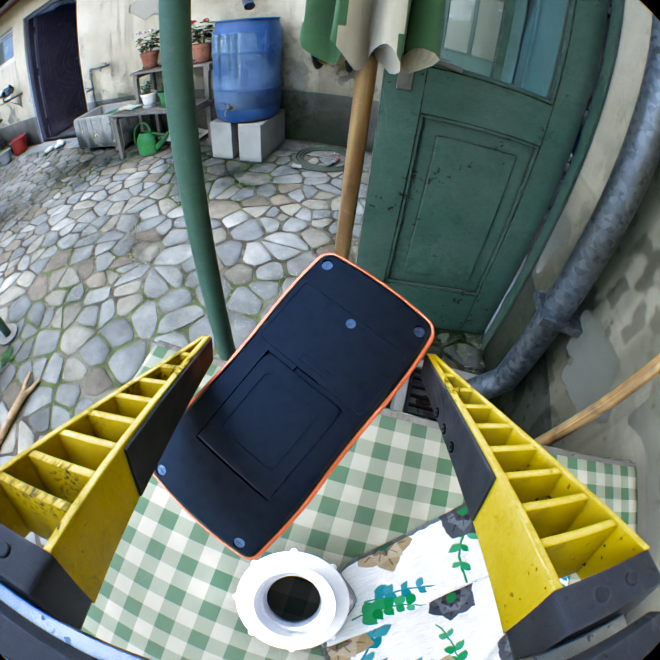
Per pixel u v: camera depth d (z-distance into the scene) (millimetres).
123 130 2472
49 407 1102
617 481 325
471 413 115
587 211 704
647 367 318
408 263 1226
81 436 79
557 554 59
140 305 1463
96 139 2551
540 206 950
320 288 151
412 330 144
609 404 377
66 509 55
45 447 72
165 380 115
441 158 907
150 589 246
